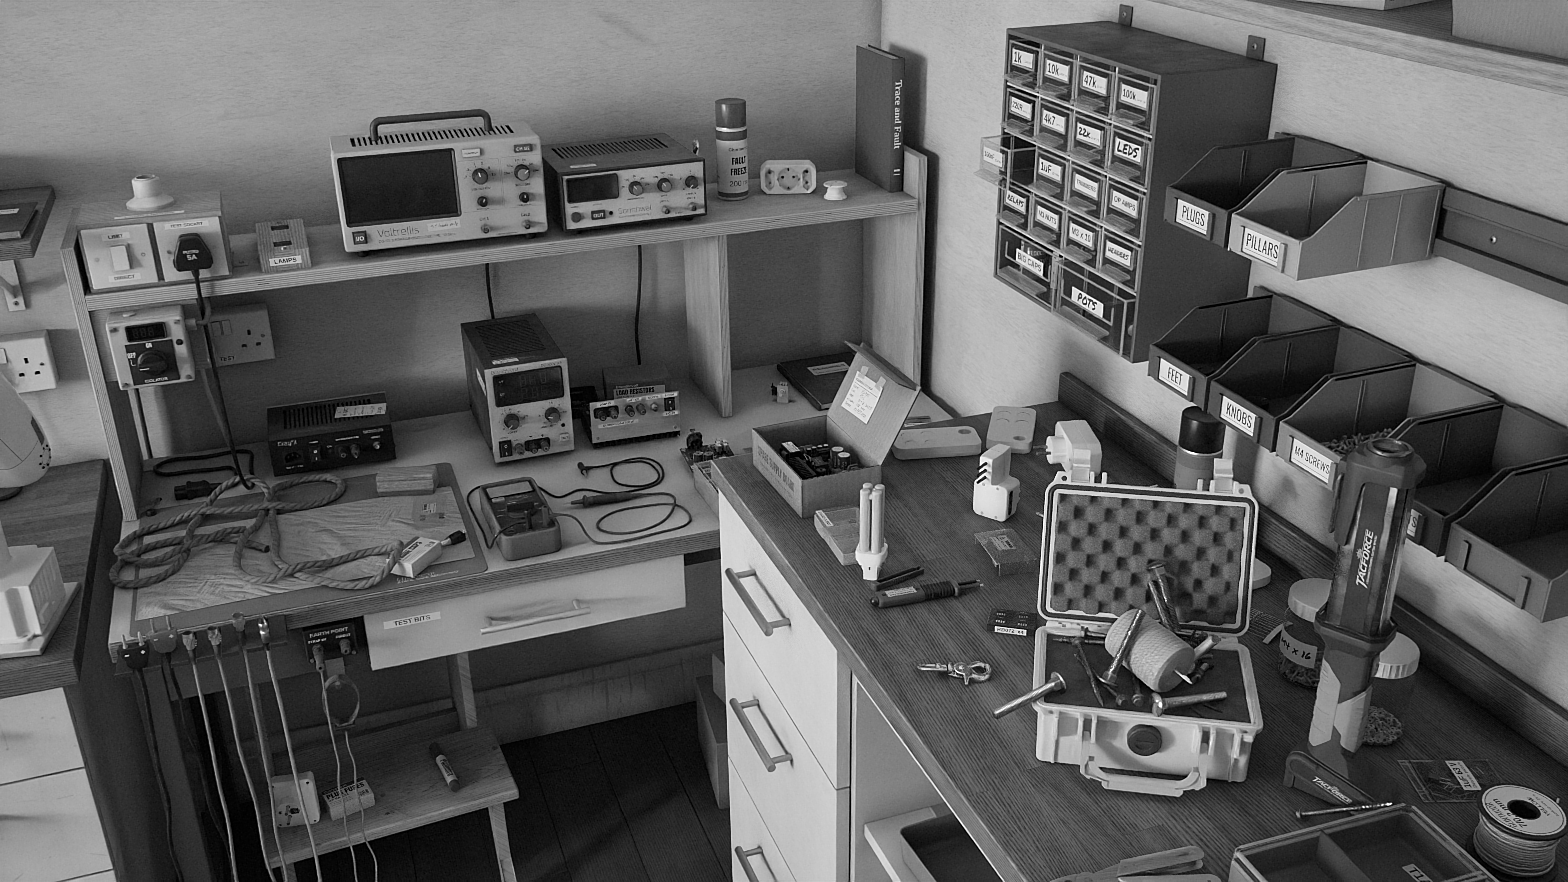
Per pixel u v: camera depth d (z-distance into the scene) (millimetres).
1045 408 2079
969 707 1414
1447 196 1347
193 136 2194
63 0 2060
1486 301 1337
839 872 1725
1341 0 1234
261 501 2185
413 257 2125
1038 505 1803
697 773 2735
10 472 1717
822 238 2643
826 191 2433
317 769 2366
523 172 2121
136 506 2148
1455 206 1340
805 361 2649
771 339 2691
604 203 2201
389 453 2294
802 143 2553
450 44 2273
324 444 2252
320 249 2168
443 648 2016
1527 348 1301
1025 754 1345
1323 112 1502
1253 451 1707
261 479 2191
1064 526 1426
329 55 2216
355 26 2213
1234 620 1399
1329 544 1604
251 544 2041
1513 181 1286
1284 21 1232
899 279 2506
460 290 2440
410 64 2264
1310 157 1510
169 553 2003
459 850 2546
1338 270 1342
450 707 2749
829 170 2593
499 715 2795
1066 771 1322
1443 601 1451
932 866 1618
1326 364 1524
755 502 1821
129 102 2144
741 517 1836
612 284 2533
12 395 1683
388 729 2498
